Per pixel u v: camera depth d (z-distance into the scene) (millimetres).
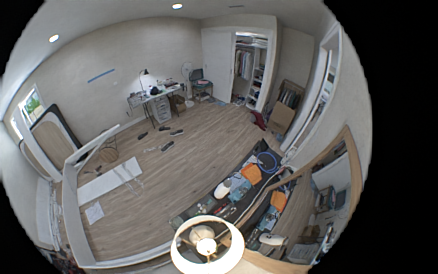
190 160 1778
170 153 1918
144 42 1728
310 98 815
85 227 782
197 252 356
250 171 680
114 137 2362
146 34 1634
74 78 1229
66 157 1495
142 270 443
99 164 1789
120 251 655
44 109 926
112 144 2192
